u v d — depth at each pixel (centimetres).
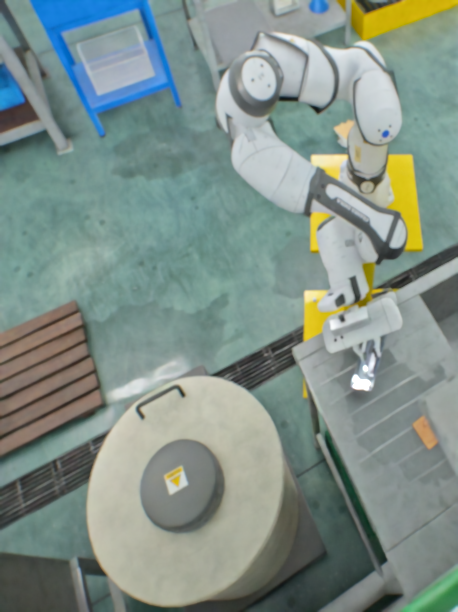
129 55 274.3
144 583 108.1
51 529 179.1
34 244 236.2
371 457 108.7
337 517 183.1
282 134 273.7
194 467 108.1
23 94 257.3
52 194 250.5
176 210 247.6
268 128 95.4
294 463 191.8
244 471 118.8
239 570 109.9
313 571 174.7
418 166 265.0
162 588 107.8
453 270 131.8
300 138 272.6
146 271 230.6
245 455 120.6
